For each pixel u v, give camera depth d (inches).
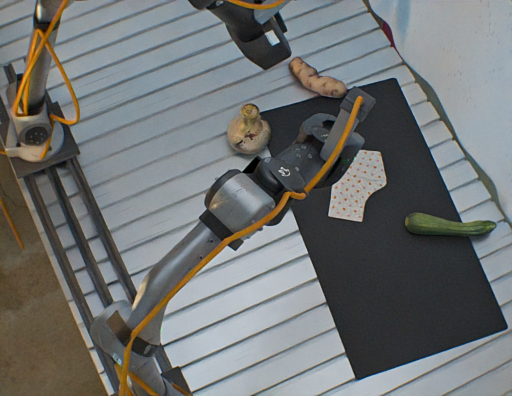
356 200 74.14
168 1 82.74
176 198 74.07
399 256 72.26
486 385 67.92
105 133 76.68
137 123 77.53
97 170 74.99
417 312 70.27
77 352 97.86
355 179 74.93
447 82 75.97
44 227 71.79
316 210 73.81
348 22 82.05
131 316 47.30
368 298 70.68
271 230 73.07
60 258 70.72
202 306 70.19
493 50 66.03
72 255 71.70
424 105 78.47
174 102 77.95
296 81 79.41
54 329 98.90
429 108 78.35
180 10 82.18
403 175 75.37
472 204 74.50
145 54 80.02
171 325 69.46
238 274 71.40
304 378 67.93
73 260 71.52
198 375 67.83
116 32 80.99
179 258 47.39
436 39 74.63
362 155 75.92
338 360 68.62
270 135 75.32
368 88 78.93
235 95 78.39
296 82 79.55
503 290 71.30
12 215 104.65
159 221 73.16
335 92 77.34
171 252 47.73
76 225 71.94
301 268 71.74
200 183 74.71
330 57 80.34
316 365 68.44
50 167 74.25
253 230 47.29
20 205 105.23
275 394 67.35
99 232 71.73
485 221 72.10
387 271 71.69
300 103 78.09
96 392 96.01
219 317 69.84
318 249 72.36
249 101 78.73
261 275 71.81
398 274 71.60
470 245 72.80
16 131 74.03
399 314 70.17
